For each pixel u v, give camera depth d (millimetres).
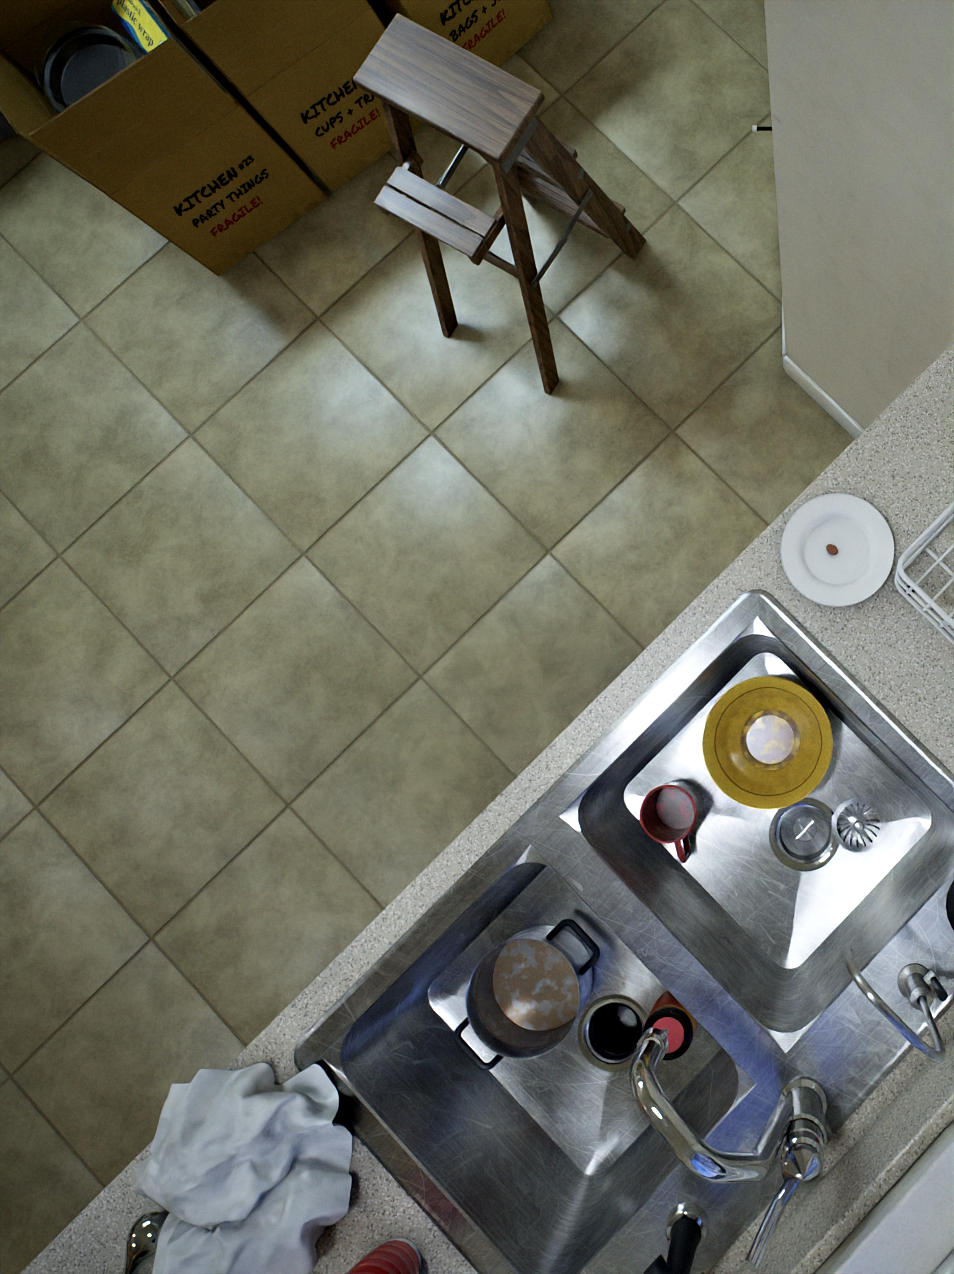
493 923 1110
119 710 1867
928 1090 858
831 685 951
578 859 931
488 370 1952
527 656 1877
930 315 1196
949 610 964
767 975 1058
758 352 1954
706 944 975
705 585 1894
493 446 1932
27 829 1839
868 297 1309
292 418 1941
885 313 1306
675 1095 1085
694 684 970
